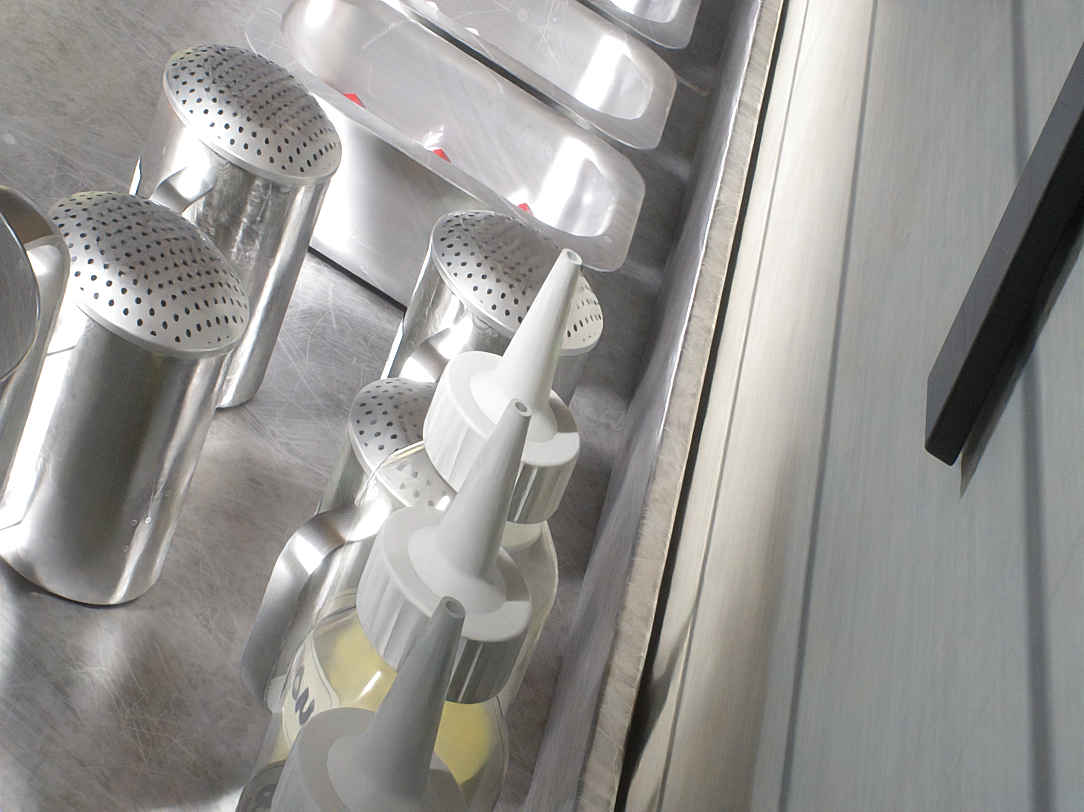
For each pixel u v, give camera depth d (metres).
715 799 0.535
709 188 1.057
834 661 0.459
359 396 0.770
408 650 0.551
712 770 0.554
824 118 0.852
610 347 1.080
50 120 0.989
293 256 0.881
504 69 1.082
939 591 0.393
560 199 1.055
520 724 0.846
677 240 1.142
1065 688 0.303
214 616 0.807
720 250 0.968
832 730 0.436
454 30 1.070
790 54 1.108
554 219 1.058
